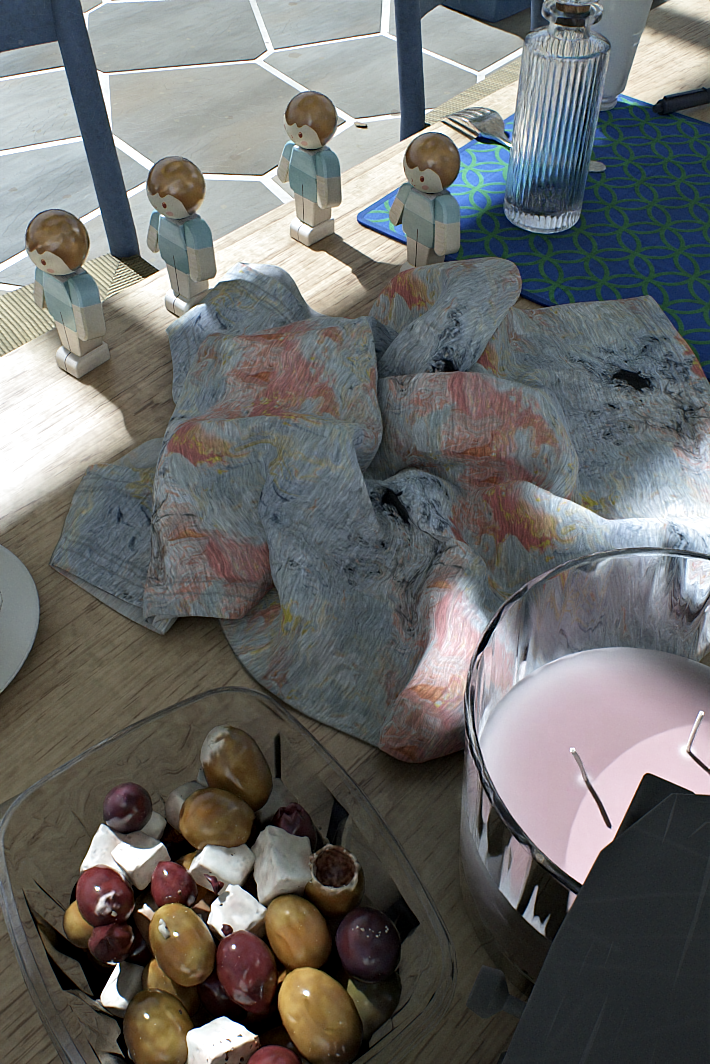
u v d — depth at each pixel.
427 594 0.411
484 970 0.230
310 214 0.614
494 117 0.715
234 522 0.443
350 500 0.430
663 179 0.678
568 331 0.564
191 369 0.490
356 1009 0.282
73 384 0.538
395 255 0.620
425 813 0.374
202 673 0.415
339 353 0.478
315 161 0.587
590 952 0.136
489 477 0.478
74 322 0.514
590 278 0.599
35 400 0.529
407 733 0.376
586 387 0.528
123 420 0.519
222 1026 0.280
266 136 2.268
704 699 0.336
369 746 0.393
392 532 0.446
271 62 2.529
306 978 0.282
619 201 0.658
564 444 0.456
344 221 0.646
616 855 0.148
